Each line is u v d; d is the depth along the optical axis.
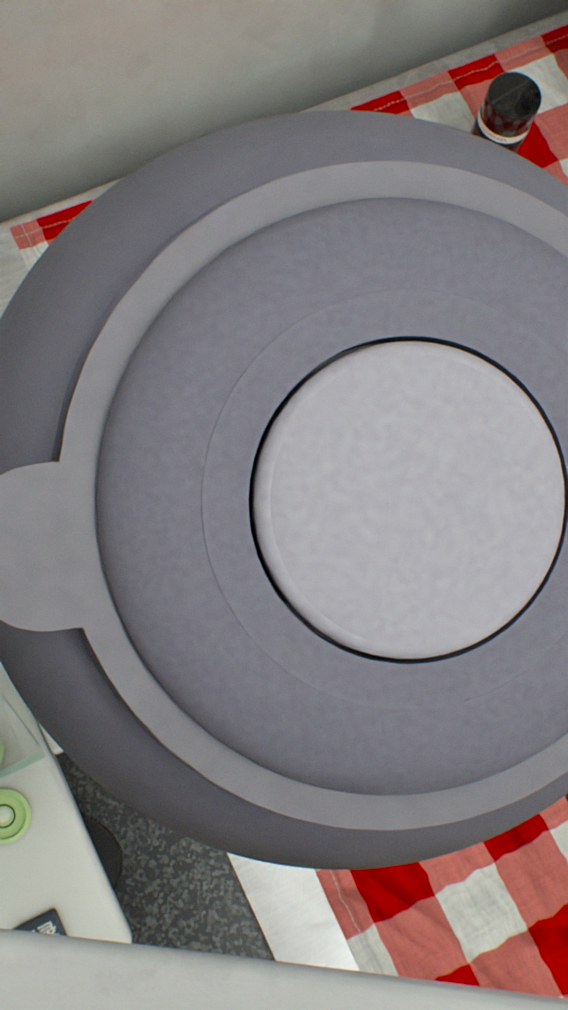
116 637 0.090
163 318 0.088
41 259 0.105
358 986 0.080
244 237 0.090
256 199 0.090
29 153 0.719
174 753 0.091
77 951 0.079
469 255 0.089
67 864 0.512
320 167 0.095
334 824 0.093
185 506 0.086
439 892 0.612
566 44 0.772
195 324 0.087
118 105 0.717
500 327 0.088
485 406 0.087
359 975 0.082
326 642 0.087
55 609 0.089
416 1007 0.080
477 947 0.606
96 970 0.078
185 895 0.559
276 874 0.609
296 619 0.087
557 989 0.604
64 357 0.093
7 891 0.507
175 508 0.086
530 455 0.088
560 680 0.090
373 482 0.086
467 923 0.609
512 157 0.102
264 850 0.101
